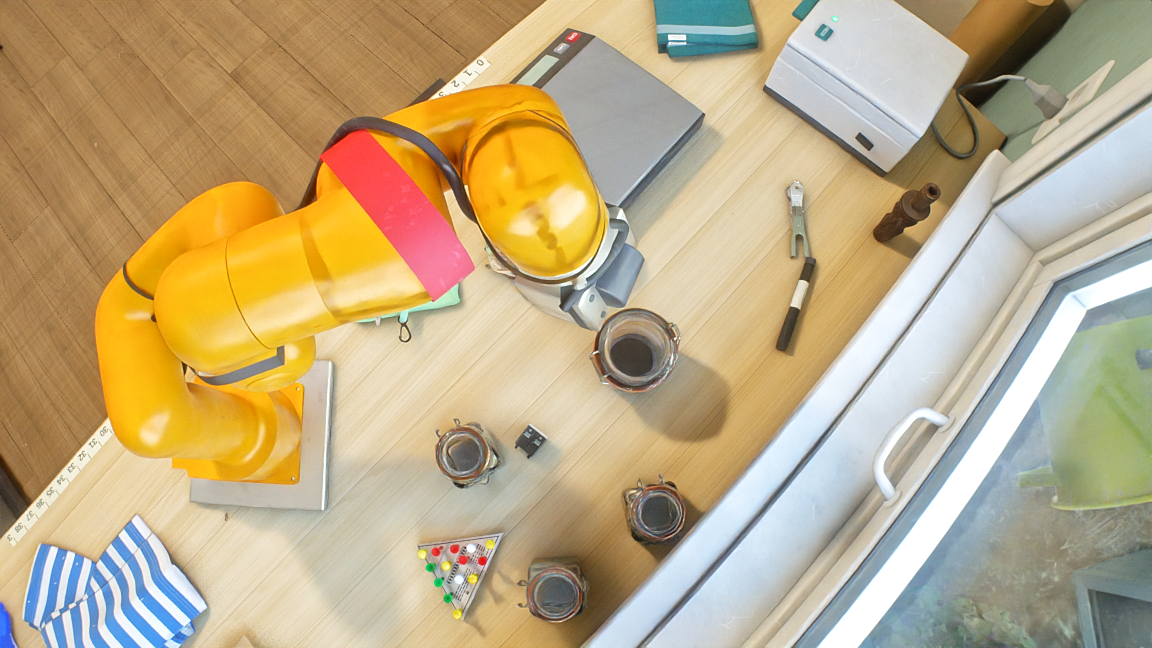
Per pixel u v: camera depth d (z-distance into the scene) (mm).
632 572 794
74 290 1785
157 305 375
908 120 789
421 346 858
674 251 889
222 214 476
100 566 776
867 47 813
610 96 886
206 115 1917
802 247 889
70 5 2039
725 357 856
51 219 1840
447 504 812
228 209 478
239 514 805
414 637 773
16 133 1916
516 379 848
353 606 781
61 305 1774
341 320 406
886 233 859
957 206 724
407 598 784
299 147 1888
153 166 1878
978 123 942
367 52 1964
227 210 478
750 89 948
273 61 1960
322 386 829
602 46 905
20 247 1818
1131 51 622
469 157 419
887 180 916
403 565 794
